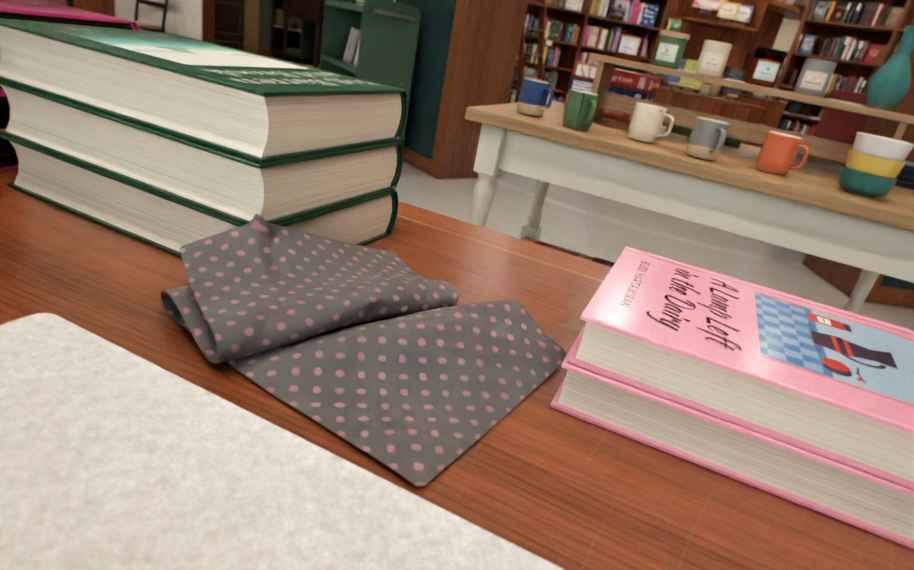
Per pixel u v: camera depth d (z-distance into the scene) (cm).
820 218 136.7
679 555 22.3
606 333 28.2
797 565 23.0
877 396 25.5
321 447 24.2
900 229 131.0
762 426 26.3
